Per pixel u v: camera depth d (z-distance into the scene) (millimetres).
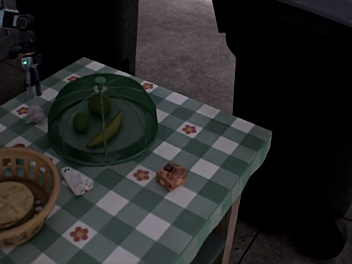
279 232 1932
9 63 3163
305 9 1253
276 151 1663
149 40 3536
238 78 1746
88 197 1020
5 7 3031
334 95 1368
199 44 3510
